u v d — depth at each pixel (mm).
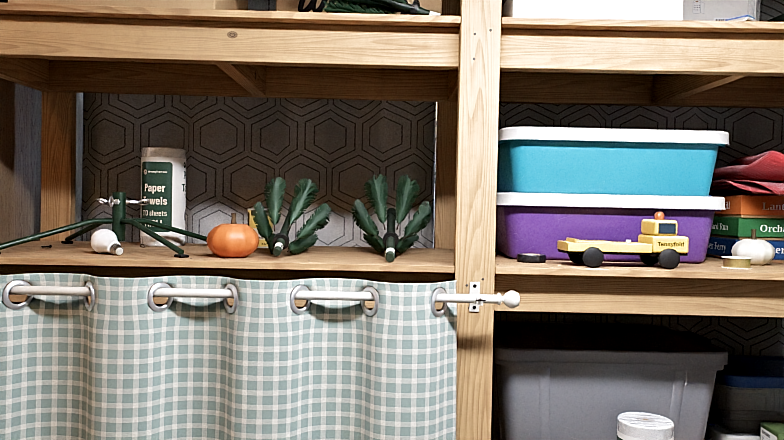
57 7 1581
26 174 2187
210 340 1556
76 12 1585
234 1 1777
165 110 2330
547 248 1822
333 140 2322
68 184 2196
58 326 1554
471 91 1595
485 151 1599
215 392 1555
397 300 1497
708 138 1787
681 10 1625
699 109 2337
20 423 1534
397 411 1503
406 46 1630
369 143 2327
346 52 1629
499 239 1970
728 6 1933
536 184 1809
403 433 1503
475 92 1596
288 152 2288
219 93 2157
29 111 2198
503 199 1803
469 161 1599
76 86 2152
